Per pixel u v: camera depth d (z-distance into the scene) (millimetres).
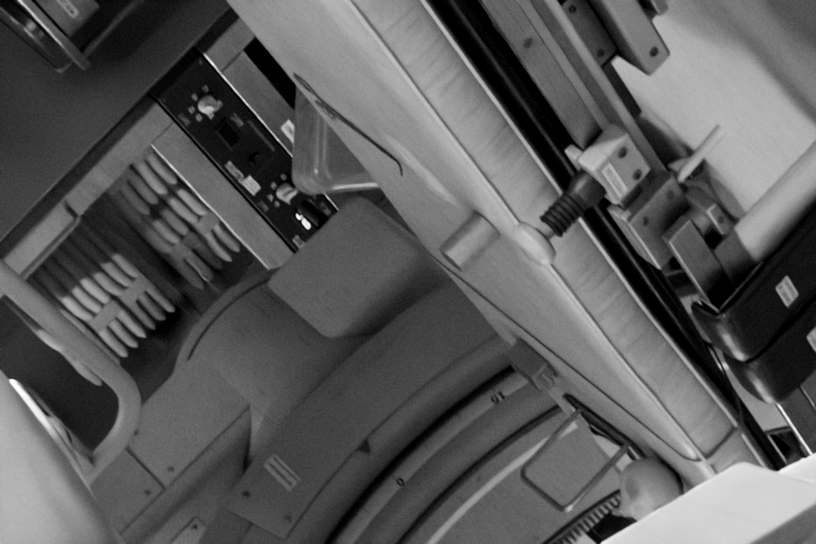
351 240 4318
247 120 5212
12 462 220
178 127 5098
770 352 2224
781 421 4080
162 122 5062
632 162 2015
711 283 2153
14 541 210
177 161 5146
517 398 3955
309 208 4421
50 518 213
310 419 4029
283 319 4265
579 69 2010
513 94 1999
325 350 4186
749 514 233
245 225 5370
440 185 2202
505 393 3971
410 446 4004
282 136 5301
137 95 5058
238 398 4217
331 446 3977
